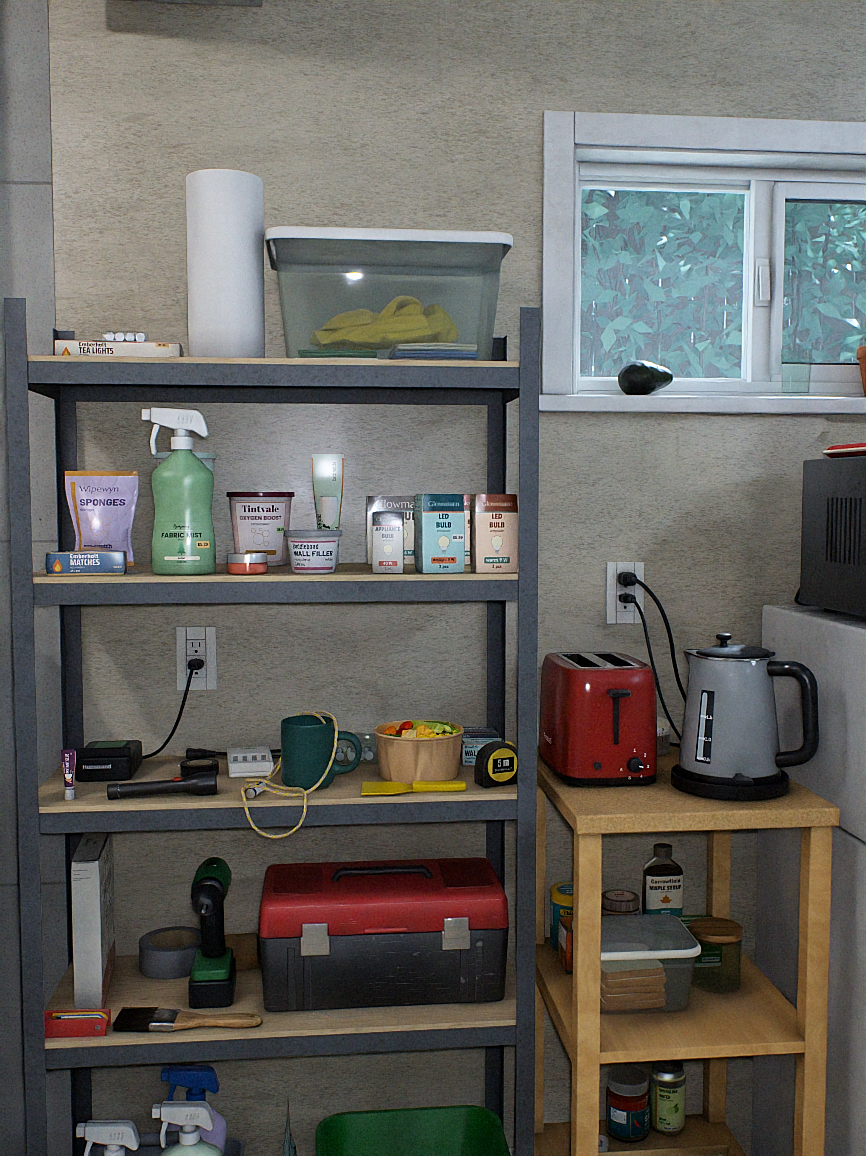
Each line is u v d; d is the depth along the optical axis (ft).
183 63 6.378
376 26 6.477
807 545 6.358
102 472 6.260
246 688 6.667
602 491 6.811
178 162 6.414
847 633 5.706
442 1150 6.775
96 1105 6.749
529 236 6.655
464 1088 6.986
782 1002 6.018
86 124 6.346
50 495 6.459
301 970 5.882
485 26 6.542
